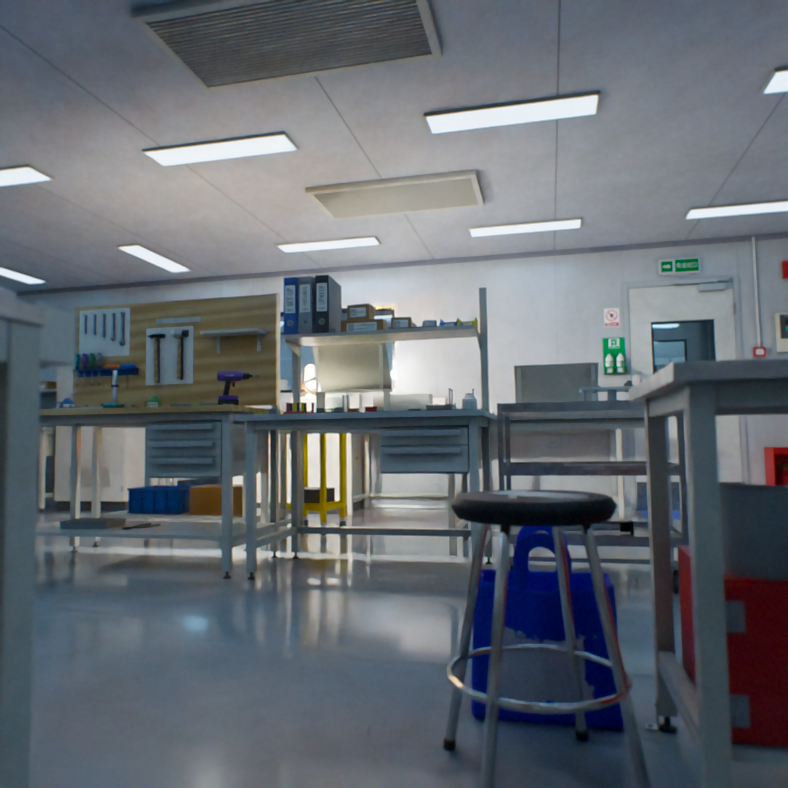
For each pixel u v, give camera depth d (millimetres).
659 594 1513
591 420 3658
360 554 3897
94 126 3738
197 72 3152
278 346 3934
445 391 6510
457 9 2766
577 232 5785
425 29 2832
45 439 6736
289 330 3635
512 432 6262
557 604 1519
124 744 1471
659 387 1178
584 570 3335
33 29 2860
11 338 844
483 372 3633
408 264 6674
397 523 5332
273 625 2411
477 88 3390
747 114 3704
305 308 3621
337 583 3109
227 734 1514
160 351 4075
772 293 5891
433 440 3061
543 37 2967
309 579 3208
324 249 6126
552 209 5196
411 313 6640
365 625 2394
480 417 3214
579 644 1525
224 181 4550
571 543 2874
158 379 4066
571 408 2911
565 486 6192
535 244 6125
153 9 2714
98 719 1607
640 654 2033
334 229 5612
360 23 2794
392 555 3848
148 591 2995
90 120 3669
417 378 6583
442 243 6054
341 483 5001
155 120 3679
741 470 5857
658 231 5789
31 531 866
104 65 3139
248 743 1468
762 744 1084
